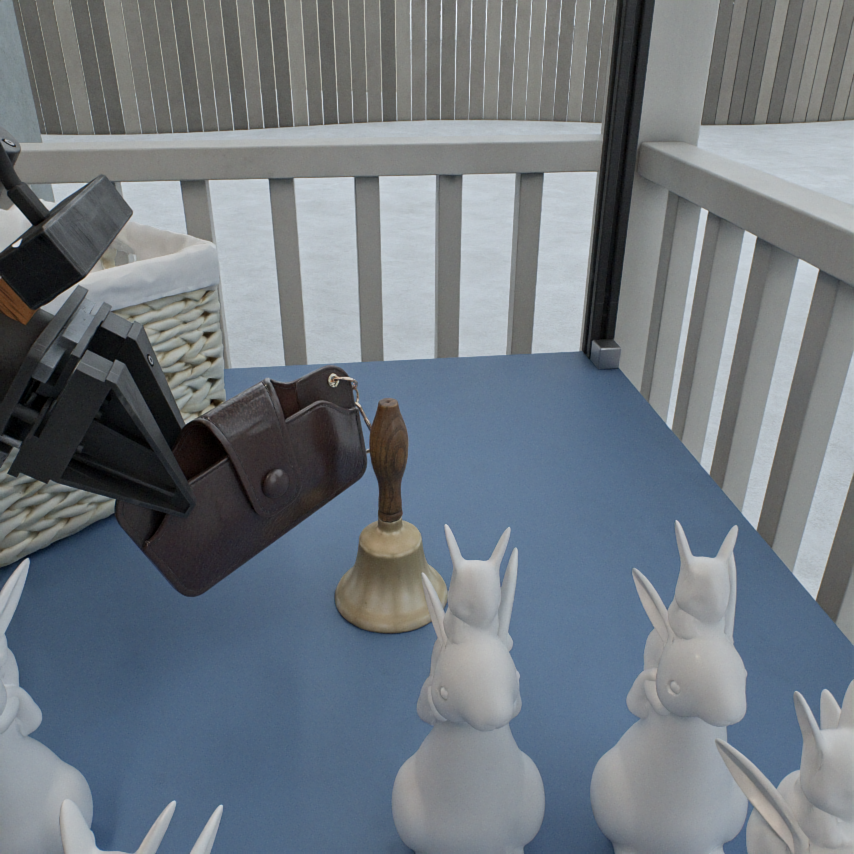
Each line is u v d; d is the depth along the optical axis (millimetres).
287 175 1006
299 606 576
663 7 955
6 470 583
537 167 1044
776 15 8220
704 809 370
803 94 8635
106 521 668
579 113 8411
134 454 431
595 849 411
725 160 910
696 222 976
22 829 365
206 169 990
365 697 501
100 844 413
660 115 1014
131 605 576
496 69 8099
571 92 8301
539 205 1082
